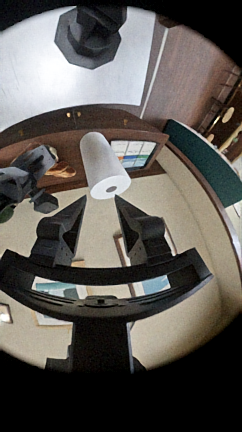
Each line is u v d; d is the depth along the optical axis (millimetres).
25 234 390
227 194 485
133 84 216
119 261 372
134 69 163
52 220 56
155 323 159
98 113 557
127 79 199
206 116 895
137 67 156
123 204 92
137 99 274
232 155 782
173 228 473
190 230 462
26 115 224
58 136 320
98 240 425
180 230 464
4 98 135
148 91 663
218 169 557
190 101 705
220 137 926
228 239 235
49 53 82
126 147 453
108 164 235
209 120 970
